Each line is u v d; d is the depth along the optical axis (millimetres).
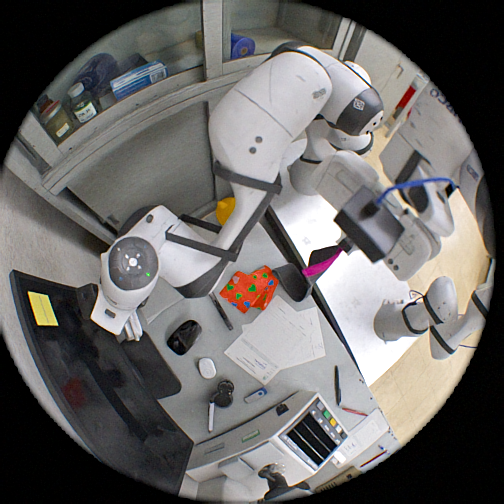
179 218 381
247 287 609
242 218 319
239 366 571
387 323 690
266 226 1207
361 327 763
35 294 265
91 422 206
